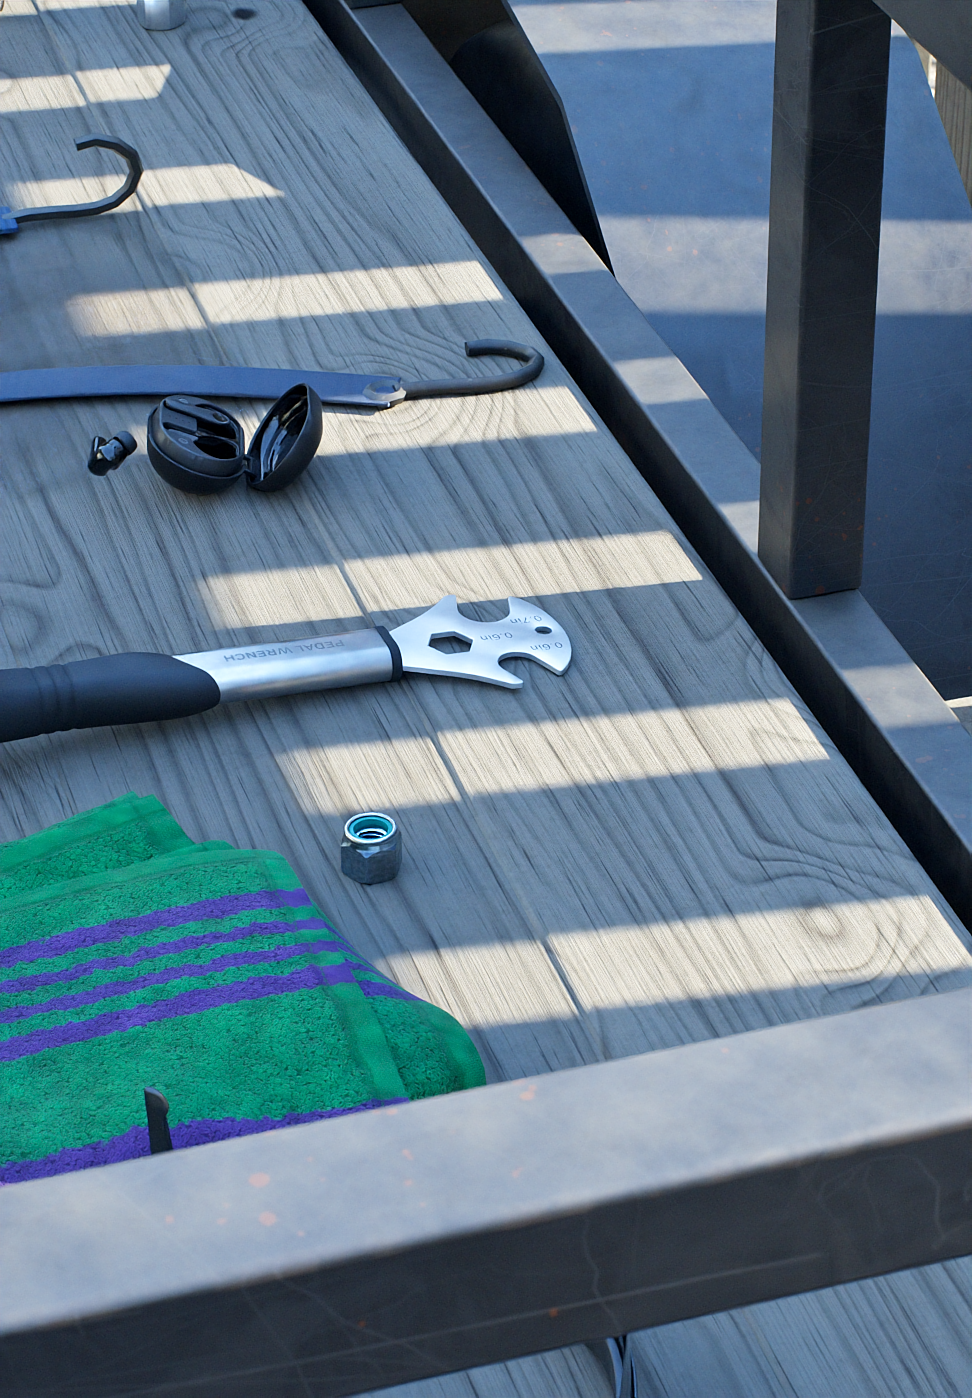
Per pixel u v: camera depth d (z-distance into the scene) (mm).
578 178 1710
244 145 1698
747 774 1238
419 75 1742
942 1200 618
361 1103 1057
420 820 1219
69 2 1855
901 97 1637
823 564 1311
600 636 1316
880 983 1136
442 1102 614
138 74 1773
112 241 1613
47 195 1656
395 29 1792
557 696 1282
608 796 1228
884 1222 617
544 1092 616
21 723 1234
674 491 1424
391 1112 612
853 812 1217
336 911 1175
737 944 1154
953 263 1606
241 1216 590
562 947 1154
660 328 1568
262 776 1244
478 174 1642
